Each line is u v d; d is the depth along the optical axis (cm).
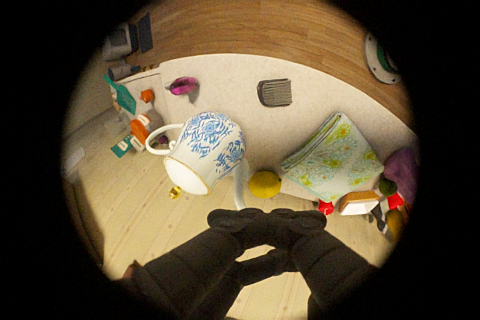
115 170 34.0
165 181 35.6
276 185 25.3
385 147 11.9
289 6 29.8
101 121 70.2
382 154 13.1
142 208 26.8
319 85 12.7
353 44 30.1
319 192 22.4
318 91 13.4
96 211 19.3
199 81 19.1
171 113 28.0
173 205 30.1
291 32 43.7
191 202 31.9
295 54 54.4
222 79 17.7
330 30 31.6
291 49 52.8
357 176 15.7
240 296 14.1
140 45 67.9
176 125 22.1
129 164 37.9
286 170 22.4
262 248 24.0
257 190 26.6
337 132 12.7
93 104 70.6
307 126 18.3
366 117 11.6
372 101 9.5
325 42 39.2
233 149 18.3
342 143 13.6
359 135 11.3
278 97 16.9
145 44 67.3
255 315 10.2
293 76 13.6
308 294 12.8
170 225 25.5
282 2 29.0
